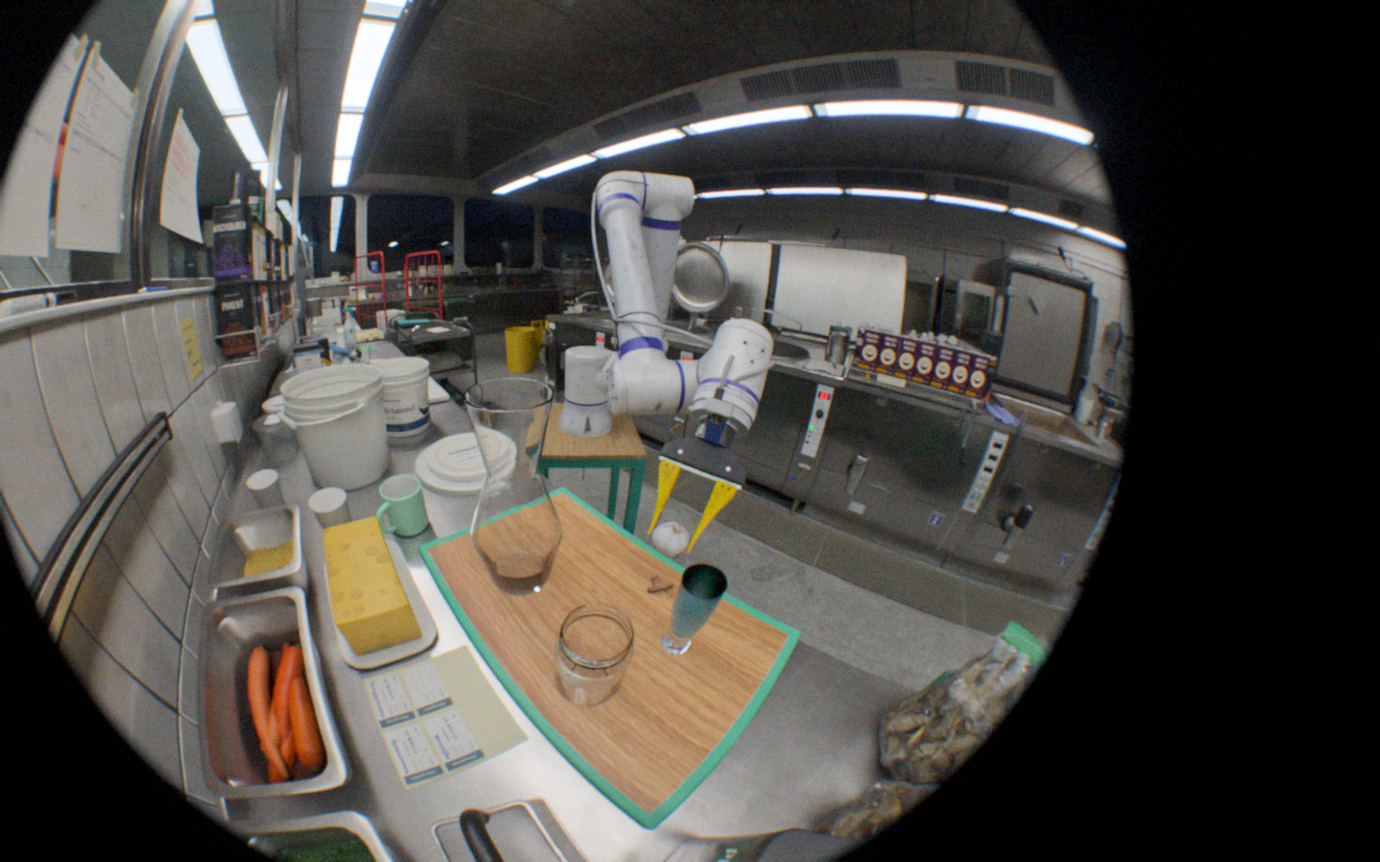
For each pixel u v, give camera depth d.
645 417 2.379
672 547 0.364
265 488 0.461
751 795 0.094
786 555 1.266
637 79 2.513
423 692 0.247
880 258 1.703
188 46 0.623
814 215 4.632
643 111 3.085
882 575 1.004
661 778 0.138
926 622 0.544
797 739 0.140
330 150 3.137
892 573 0.898
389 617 0.294
